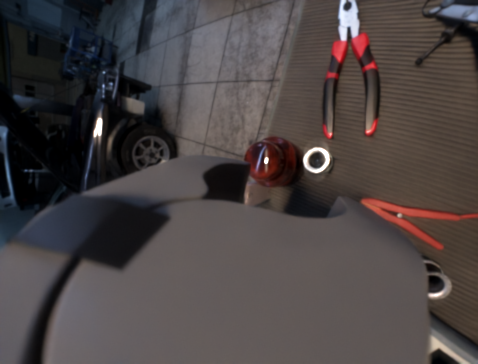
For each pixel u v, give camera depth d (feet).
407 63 0.527
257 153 0.654
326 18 0.680
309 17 0.727
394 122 0.586
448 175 0.494
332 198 0.769
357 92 0.655
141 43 7.947
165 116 6.797
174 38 5.986
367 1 0.565
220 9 4.398
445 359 0.424
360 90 0.647
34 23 14.366
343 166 0.726
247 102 4.166
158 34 6.762
